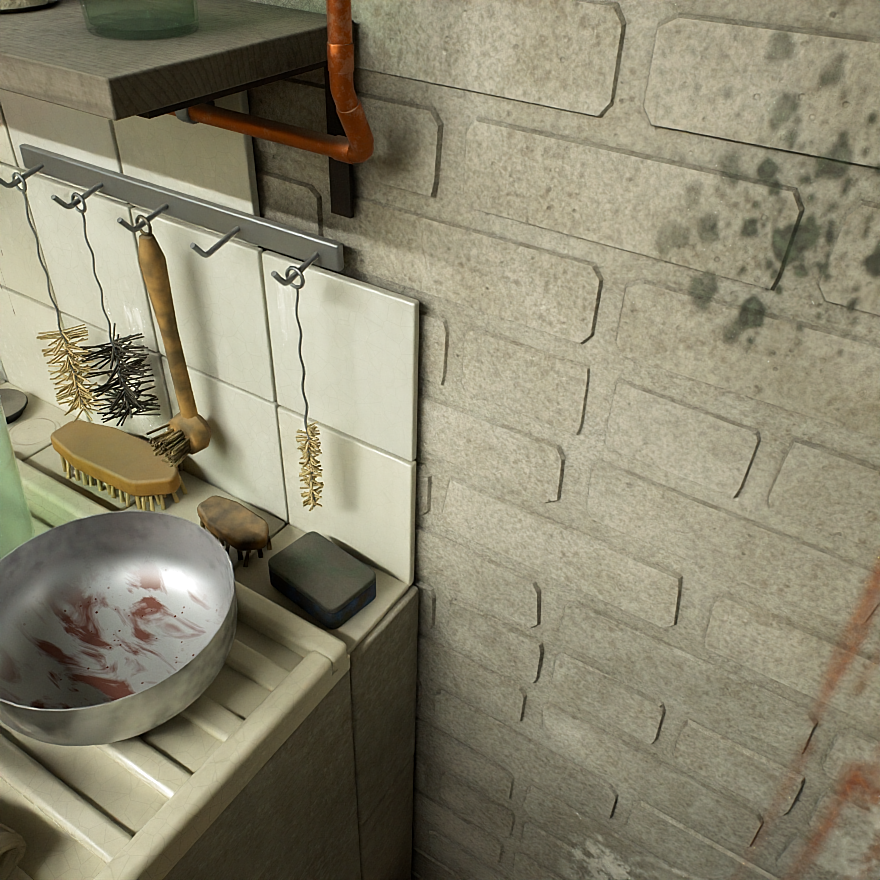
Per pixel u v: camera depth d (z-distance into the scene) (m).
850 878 0.677
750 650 0.610
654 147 0.465
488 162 0.523
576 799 0.835
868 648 0.558
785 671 0.602
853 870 0.671
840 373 0.471
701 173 0.455
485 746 0.879
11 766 0.608
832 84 0.400
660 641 0.661
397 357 0.640
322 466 0.763
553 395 0.591
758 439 0.521
